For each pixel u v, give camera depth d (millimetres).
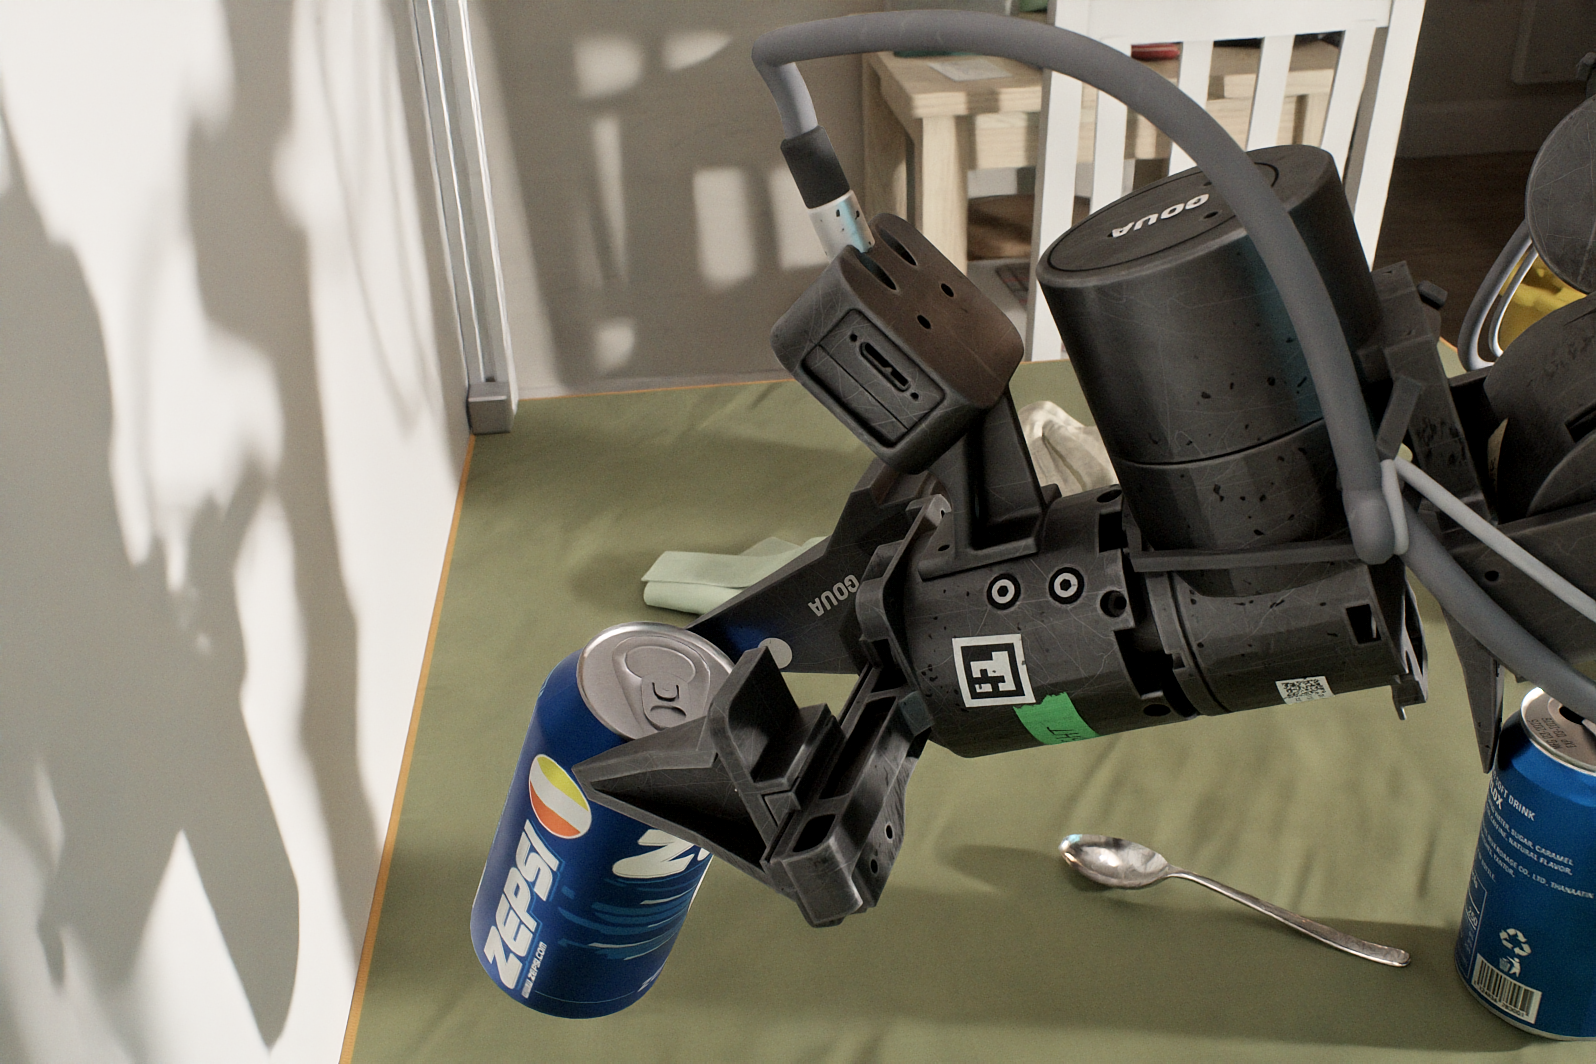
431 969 608
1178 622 330
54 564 348
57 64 373
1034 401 1081
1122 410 313
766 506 953
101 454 382
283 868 514
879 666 372
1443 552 291
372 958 615
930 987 590
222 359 491
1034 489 355
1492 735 525
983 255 2355
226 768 461
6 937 310
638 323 2676
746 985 594
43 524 344
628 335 2684
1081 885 637
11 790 317
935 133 1965
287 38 616
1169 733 728
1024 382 1112
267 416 540
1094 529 345
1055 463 937
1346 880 634
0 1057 303
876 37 298
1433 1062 548
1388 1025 564
